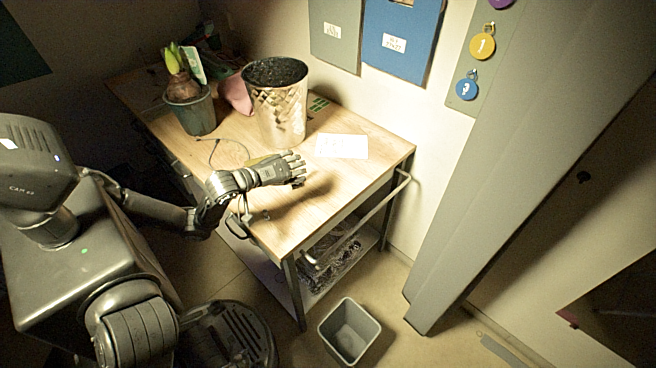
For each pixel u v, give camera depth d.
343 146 1.187
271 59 1.113
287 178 0.798
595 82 0.459
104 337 0.424
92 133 1.795
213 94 1.459
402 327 1.499
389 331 1.485
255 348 1.202
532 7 0.518
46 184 0.387
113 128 1.865
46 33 1.436
